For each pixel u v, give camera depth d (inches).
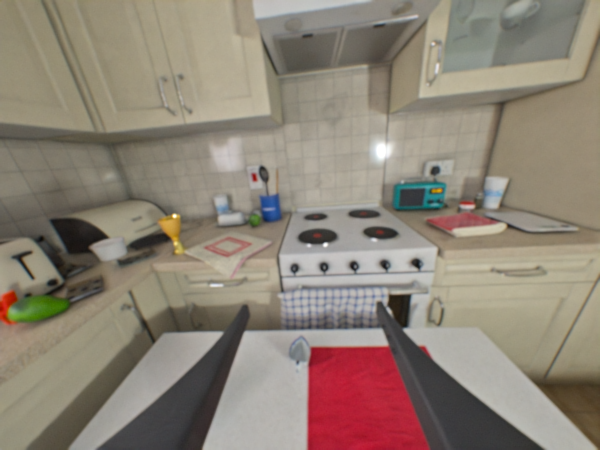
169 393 3.04
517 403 15.93
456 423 2.42
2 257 20.40
